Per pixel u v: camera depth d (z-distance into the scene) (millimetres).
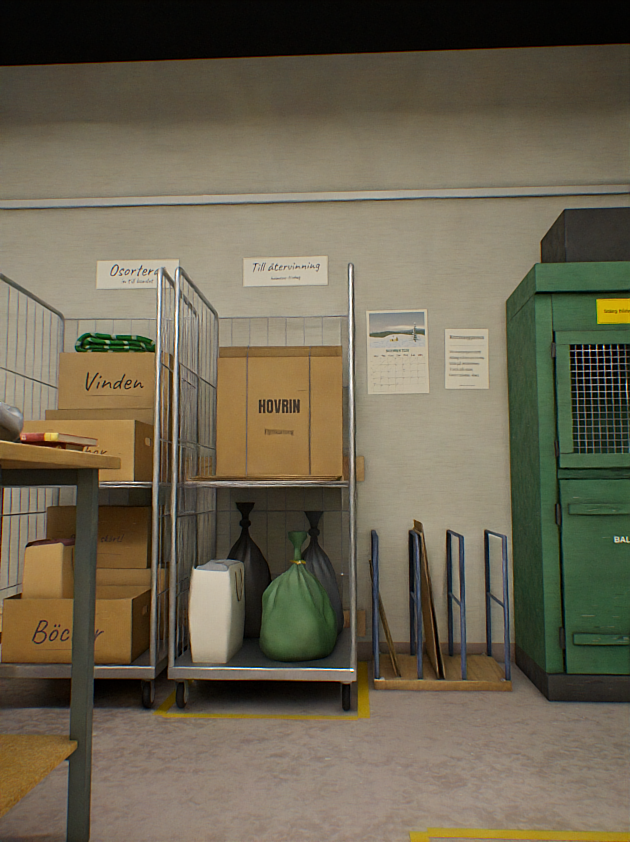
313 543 3264
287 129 3736
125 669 2685
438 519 3510
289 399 3326
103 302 3706
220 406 3336
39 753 1575
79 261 3733
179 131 3768
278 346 3392
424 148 3686
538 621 2948
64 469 1724
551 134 3655
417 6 3758
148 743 2346
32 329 3714
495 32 3721
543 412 2931
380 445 3559
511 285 3595
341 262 3655
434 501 3519
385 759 2202
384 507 3530
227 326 3657
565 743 2337
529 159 3649
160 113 3783
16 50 3862
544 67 3689
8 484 1729
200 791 1972
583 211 3099
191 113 3774
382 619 3050
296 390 3330
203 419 3620
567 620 2824
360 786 2002
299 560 2883
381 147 3699
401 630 3471
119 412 3239
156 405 2775
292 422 3317
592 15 3701
